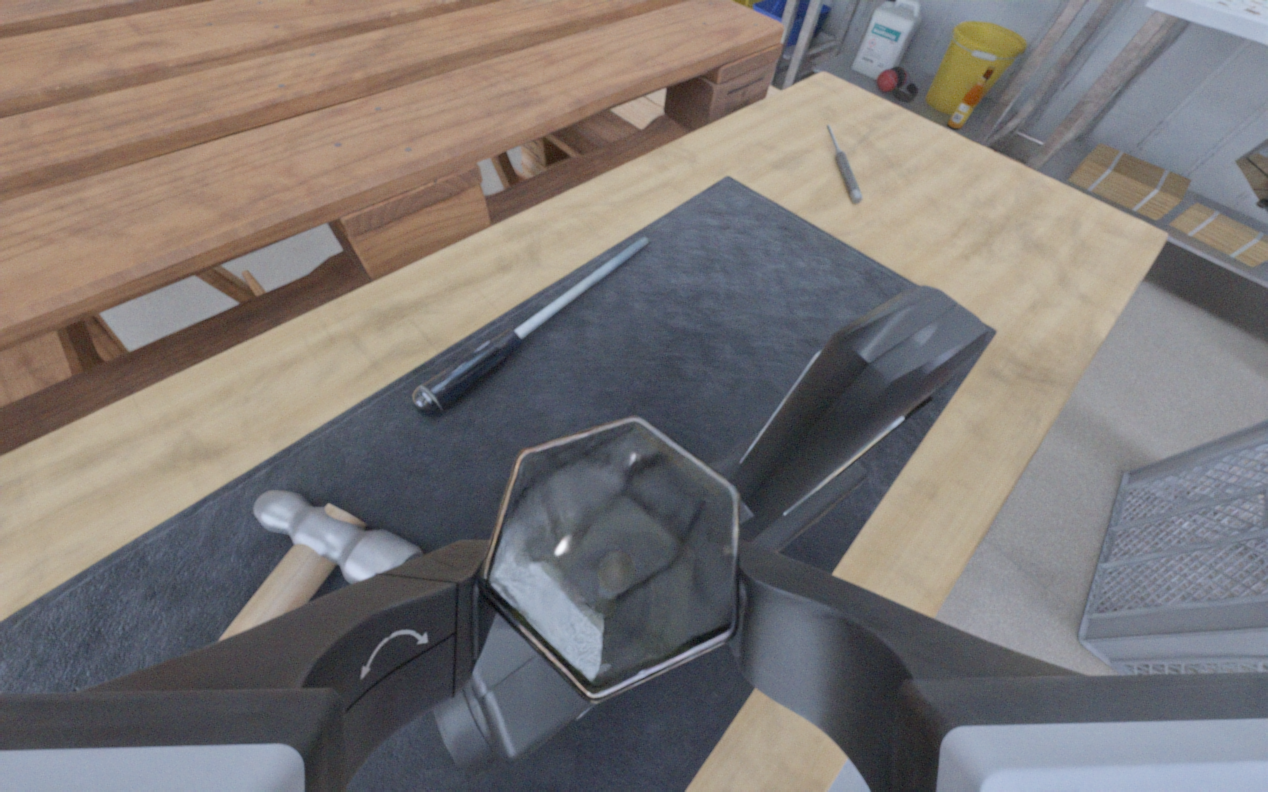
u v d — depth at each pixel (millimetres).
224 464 288
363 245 435
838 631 77
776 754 227
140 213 360
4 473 277
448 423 311
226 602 245
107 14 554
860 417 133
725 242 431
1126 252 468
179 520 266
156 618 239
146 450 290
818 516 220
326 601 74
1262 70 1610
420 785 210
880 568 280
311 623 68
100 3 551
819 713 80
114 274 325
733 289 399
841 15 2441
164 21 537
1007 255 453
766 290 400
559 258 409
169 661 58
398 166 415
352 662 67
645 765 219
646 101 1211
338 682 64
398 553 236
